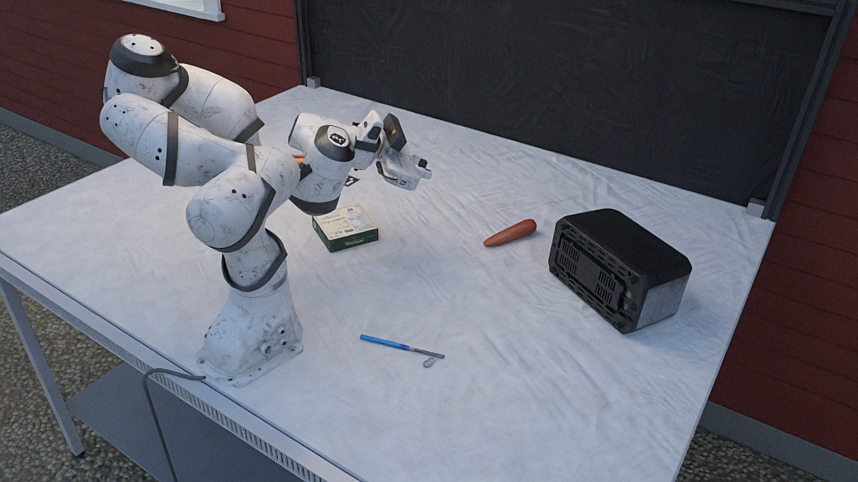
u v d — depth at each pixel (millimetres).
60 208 1726
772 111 1638
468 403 1184
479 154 2029
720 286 1486
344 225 1608
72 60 3509
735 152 1739
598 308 1388
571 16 1822
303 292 1445
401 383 1223
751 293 1974
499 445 1107
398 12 2142
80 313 1377
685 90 1737
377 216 1716
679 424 1149
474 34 2023
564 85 1932
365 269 1520
